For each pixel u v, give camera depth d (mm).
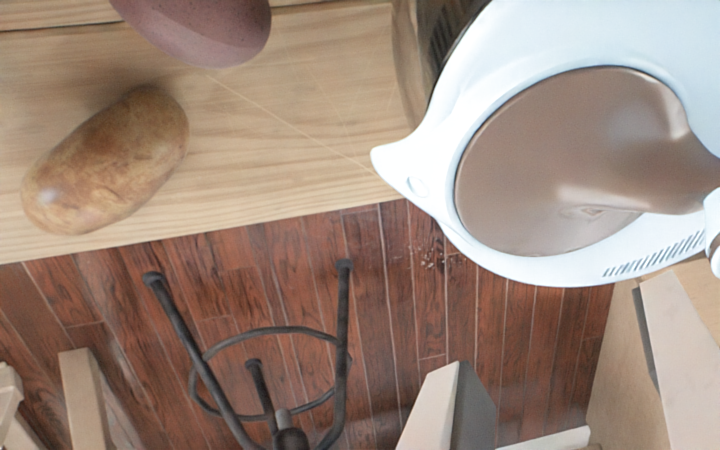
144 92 545
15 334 1723
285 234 1734
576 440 2745
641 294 180
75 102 554
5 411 1726
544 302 2184
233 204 651
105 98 558
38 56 526
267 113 601
